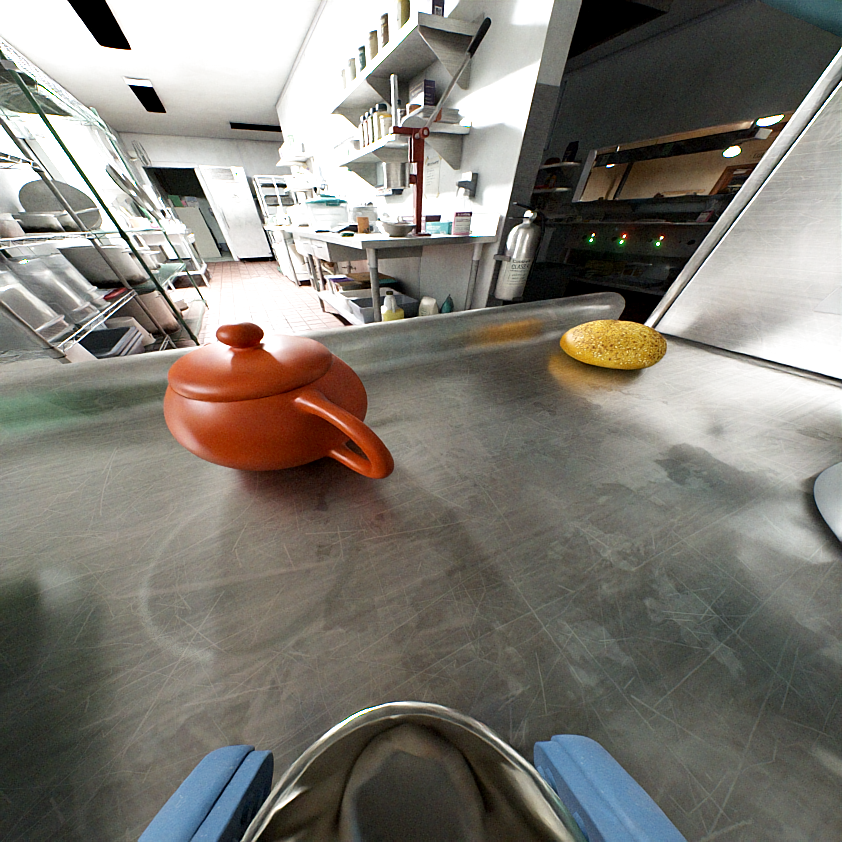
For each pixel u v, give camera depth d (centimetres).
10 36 245.8
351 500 12.6
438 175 172.6
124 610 9.2
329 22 214.0
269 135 547.7
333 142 285.0
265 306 331.5
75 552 10.8
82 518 12.1
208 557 10.6
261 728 7.0
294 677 7.8
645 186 905.6
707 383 20.8
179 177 803.9
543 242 215.9
